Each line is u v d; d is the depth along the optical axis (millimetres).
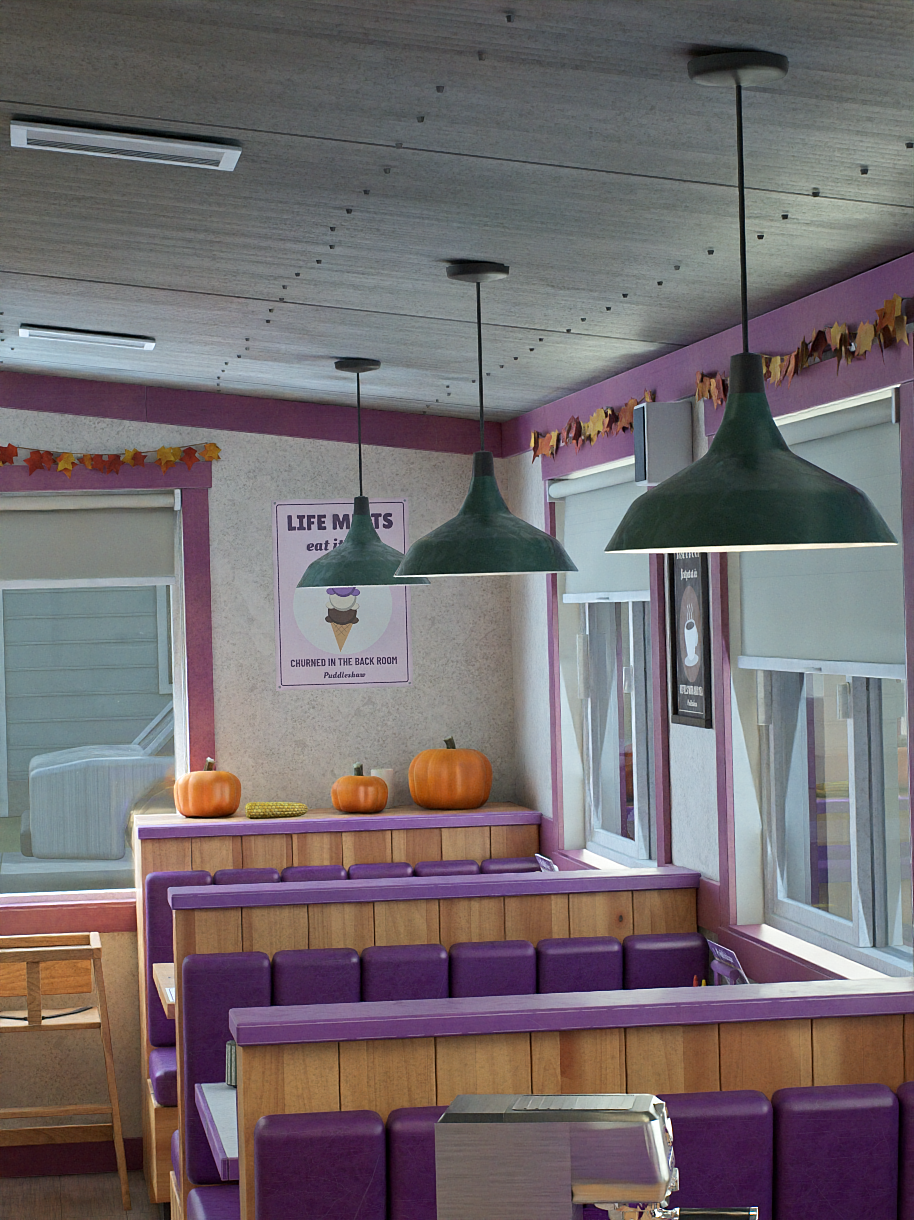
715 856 6283
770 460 3322
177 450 8692
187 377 8283
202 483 8715
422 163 4312
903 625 4940
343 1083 4263
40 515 8683
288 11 3354
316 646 8781
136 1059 8703
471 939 6313
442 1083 4284
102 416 8676
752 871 6107
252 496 8758
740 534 3227
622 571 7274
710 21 3224
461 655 8849
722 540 3228
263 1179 4095
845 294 5109
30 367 8439
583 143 4048
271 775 8764
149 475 8692
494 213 4745
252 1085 4243
